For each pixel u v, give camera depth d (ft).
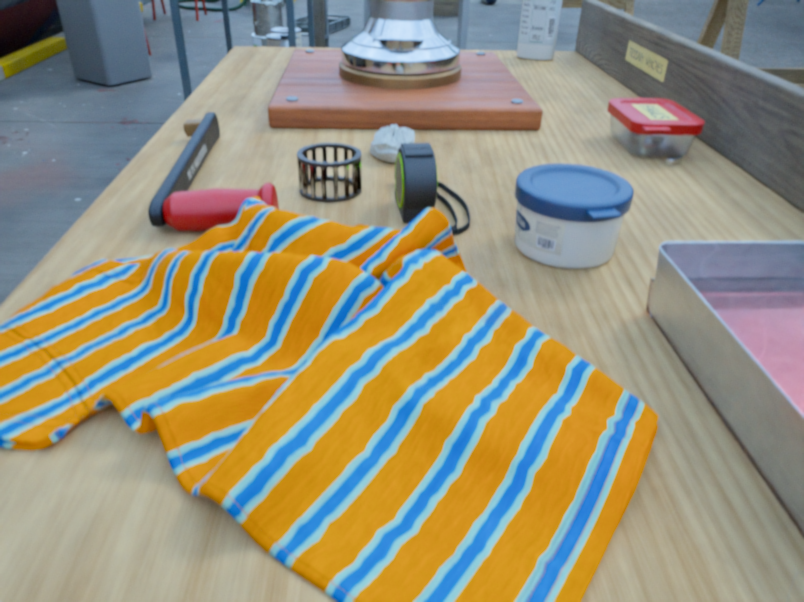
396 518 1.011
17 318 1.448
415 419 1.110
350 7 24.717
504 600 0.897
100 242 1.823
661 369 1.379
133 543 0.980
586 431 1.118
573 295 1.634
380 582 0.915
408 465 1.076
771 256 1.525
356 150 2.146
